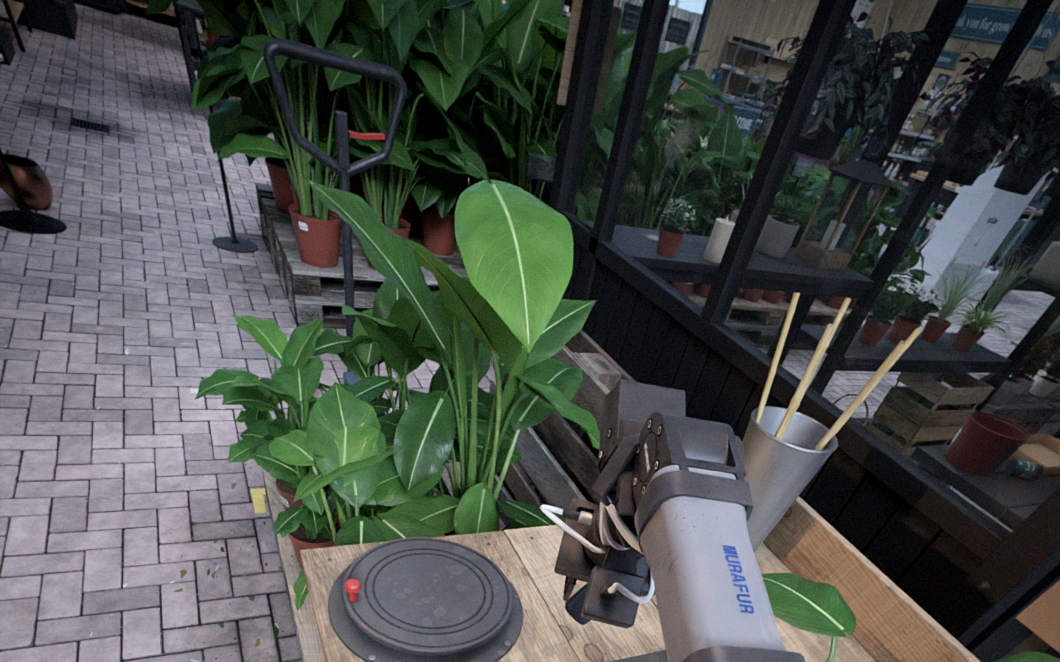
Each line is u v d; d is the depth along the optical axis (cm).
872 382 87.1
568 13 1054.5
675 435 37.3
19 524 195.0
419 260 102.5
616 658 93.8
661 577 34.6
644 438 41.1
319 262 322.1
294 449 130.8
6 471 210.6
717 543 33.3
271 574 202.2
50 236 347.1
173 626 179.7
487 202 97.9
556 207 209.5
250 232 421.3
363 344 196.2
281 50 164.3
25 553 187.4
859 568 105.8
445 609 88.6
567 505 191.4
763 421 106.7
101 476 218.6
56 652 165.9
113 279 328.1
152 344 290.1
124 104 571.3
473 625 87.5
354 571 90.3
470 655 87.6
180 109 608.6
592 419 141.5
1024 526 99.3
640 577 47.5
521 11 310.6
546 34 308.6
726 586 31.5
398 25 247.5
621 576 47.5
